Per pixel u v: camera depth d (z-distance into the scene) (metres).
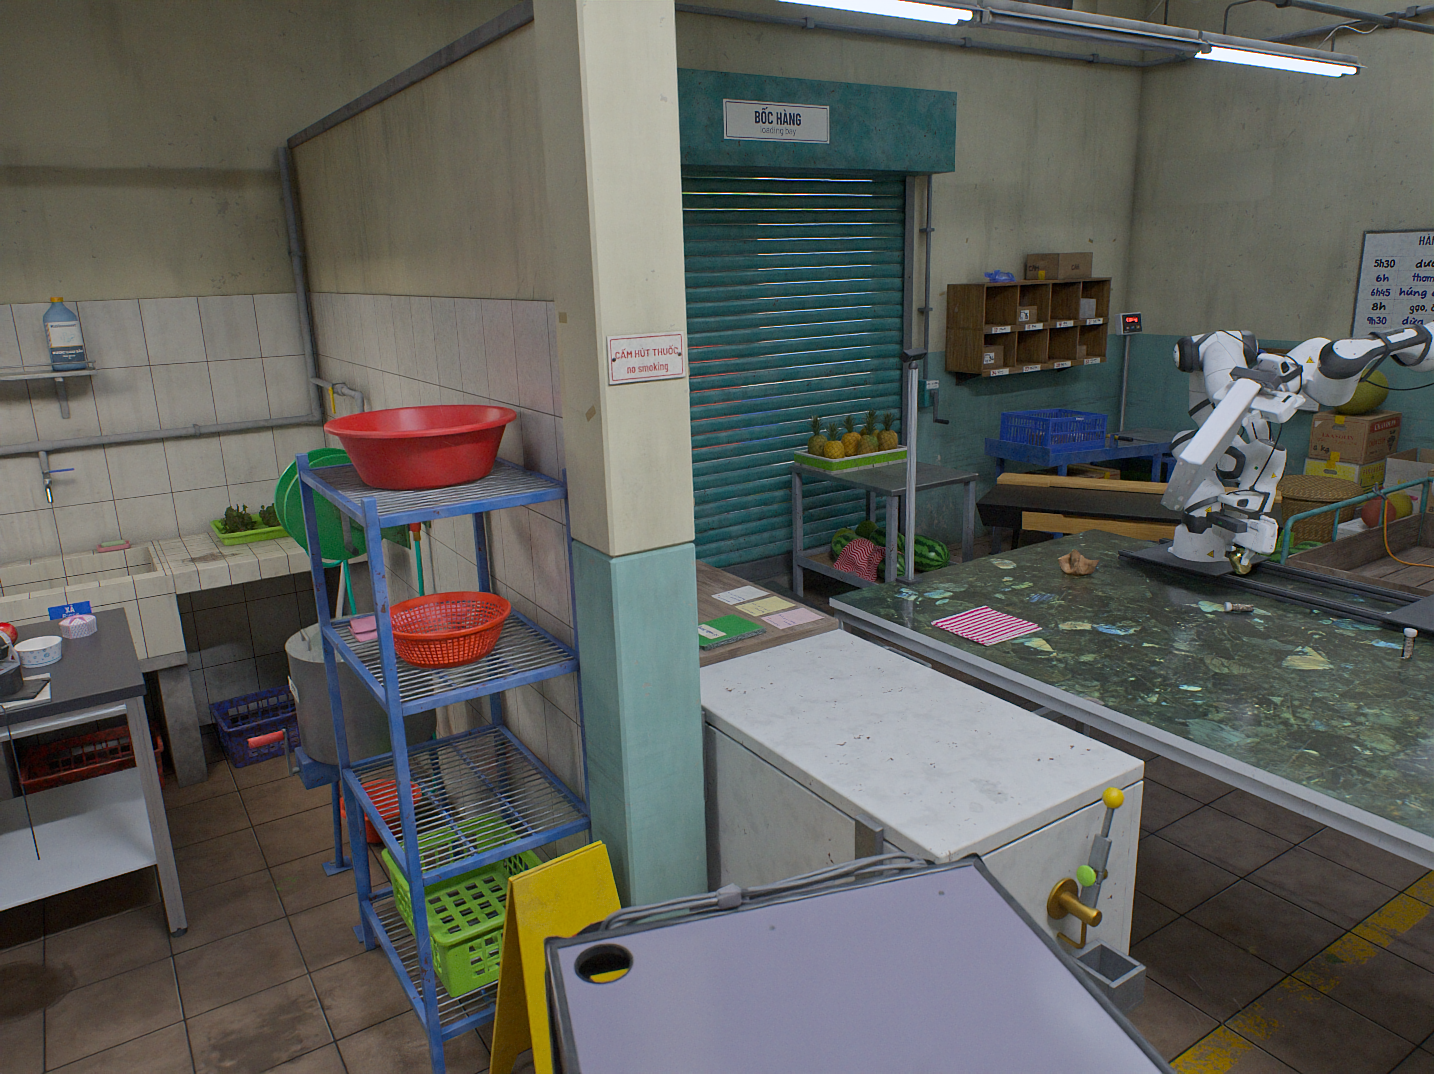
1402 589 3.550
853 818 1.896
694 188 4.946
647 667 2.119
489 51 2.231
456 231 2.592
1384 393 5.530
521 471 2.380
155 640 3.549
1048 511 4.336
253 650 4.285
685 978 1.116
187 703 3.676
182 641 3.598
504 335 2.414
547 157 1.962
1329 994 2.526
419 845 2.737
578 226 1.900
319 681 2.729
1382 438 5.564
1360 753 1.982
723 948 1.163
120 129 3.674
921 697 2.304
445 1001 2.597
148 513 3.965
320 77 3.997
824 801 1.961
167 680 3.624
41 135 3.552
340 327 3.767
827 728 2.167
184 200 3.828
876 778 1.953
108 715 2.668
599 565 2.075
